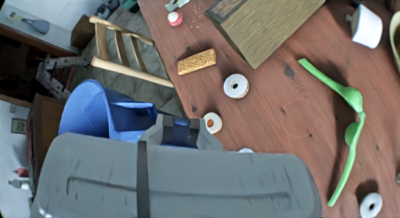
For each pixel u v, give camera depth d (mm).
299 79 437
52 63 1700
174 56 642
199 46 600
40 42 2038
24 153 1266
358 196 310
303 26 449
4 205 787
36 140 1109
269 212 112
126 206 101
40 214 84
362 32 305
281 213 110
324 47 414
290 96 441
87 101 1052
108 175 112
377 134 315
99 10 2555
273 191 123
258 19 370
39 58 2984
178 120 1212
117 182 110
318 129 395
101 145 129
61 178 99
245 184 126
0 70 2456
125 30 989
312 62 426
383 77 321
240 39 386
